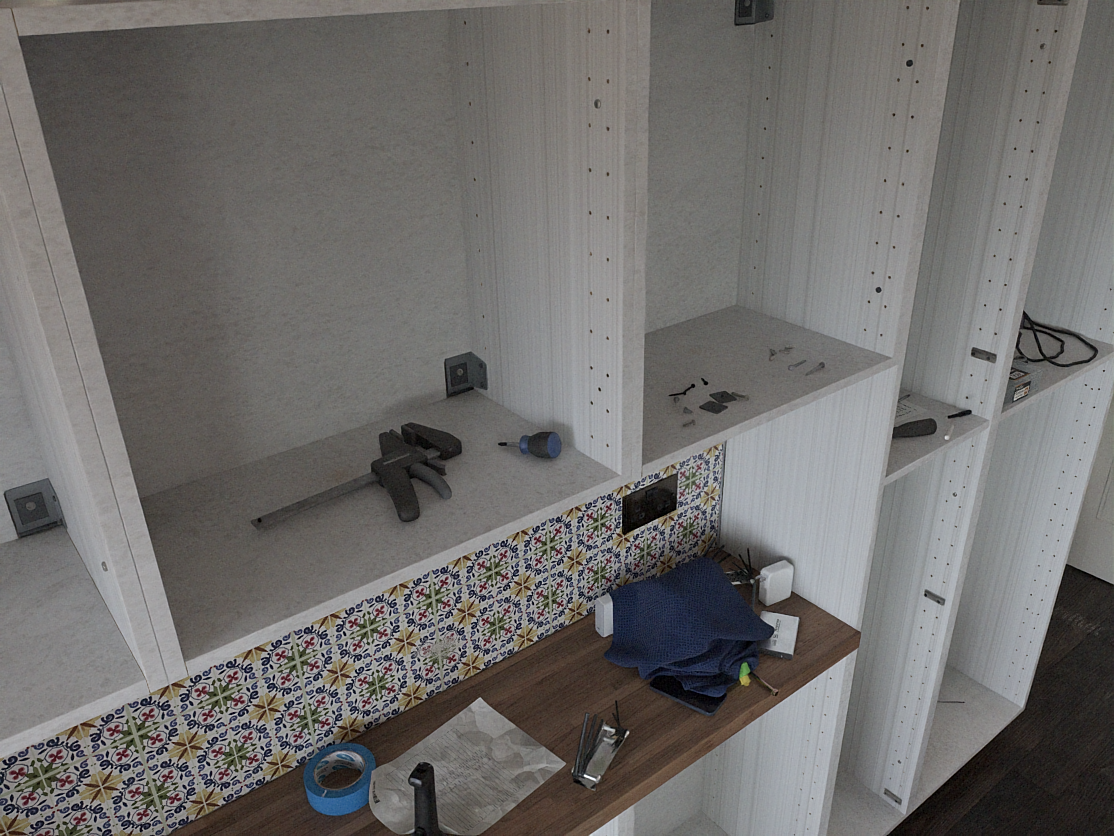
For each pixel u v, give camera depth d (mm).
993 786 2565
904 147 1389
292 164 1136
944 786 2570
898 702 2276
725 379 1454
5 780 1199
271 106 1095
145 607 840
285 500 1152
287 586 993
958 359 1867
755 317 1699
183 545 1066
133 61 987
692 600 1696
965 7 1644
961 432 1805
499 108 1165
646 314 1622
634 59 970
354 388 1304
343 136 1164
